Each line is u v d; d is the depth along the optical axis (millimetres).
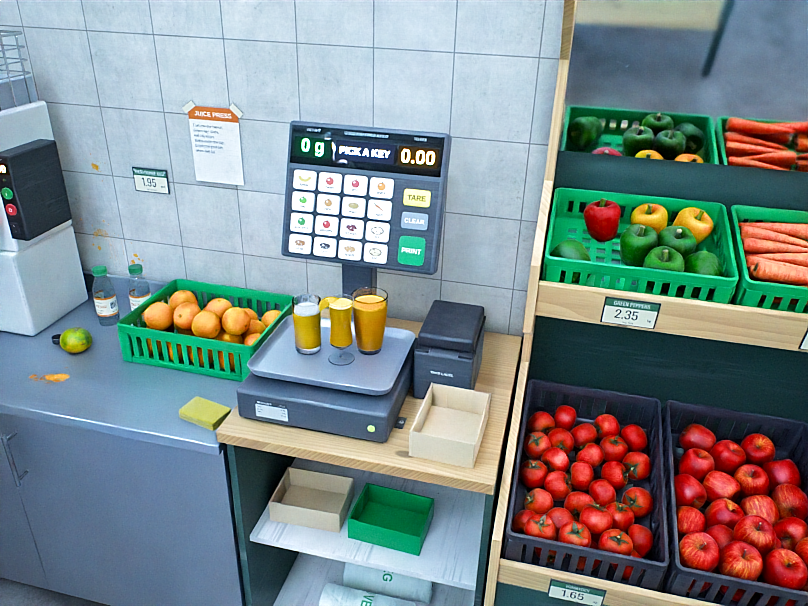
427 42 1616
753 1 1304
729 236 1447
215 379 1785
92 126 1944
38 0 1811
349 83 1707
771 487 1532
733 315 1370
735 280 1341
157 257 2097
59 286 2020
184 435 1579
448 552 1699
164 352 1803
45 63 1890
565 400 1946
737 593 1326
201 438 1571
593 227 1560
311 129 1564
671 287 1390
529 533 1379
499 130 1668
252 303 2014
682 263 1384
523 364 1707
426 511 1798
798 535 1389
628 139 1555
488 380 1706
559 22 1528
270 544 1726
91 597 1990
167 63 1802
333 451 1452
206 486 1650
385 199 1550
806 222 1516
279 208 1915
